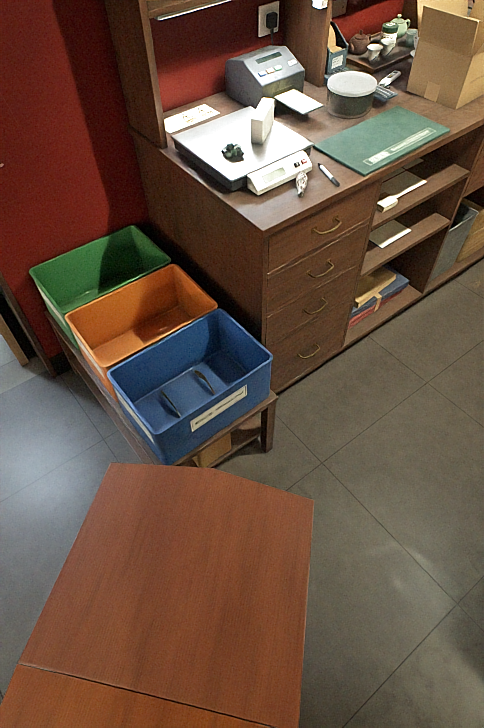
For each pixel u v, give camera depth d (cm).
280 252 135.7
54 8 127.4
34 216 158.1
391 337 219.5
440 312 228.4
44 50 131.6
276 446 186.5
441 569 158.5
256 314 152.9
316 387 203.2
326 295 167.8
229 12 156.4
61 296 181.7
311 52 166.9
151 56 129.4
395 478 177.8
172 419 152.0
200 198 144.5
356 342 218.0
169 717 87.1
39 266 168.2
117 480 114.5
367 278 212.6
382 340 218.5
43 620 96.8
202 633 94.8
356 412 195.3
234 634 94.6
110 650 93.4
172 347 150.9
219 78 168.3
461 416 193.5
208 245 156.0
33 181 150.9
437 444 186.0
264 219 126.4
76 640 94.6
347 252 158.4
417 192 169.1
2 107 133.8
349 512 170.2
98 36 137.5
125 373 144.2
